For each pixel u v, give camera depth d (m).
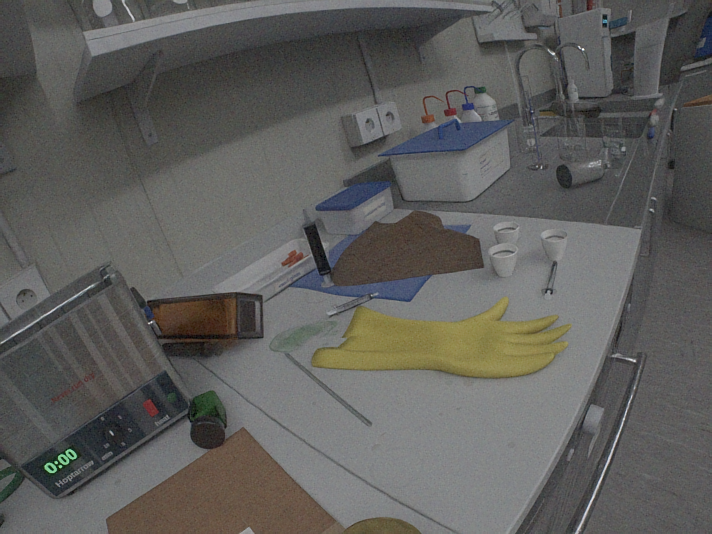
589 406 0.439
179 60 0.629
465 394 0.398
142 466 0.418
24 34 0.400
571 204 0.725
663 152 1.531
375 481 0.336
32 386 0.338
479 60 1.464
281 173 0.927
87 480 0.409
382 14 0.795
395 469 0.342
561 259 0.561
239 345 0.615
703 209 1.892
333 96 0.989
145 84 0.584
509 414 0.355
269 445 0.411
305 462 0.378
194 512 0.340
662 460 0.962
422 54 1.189
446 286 0.596
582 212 0.680
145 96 0.608
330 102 0.986
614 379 0.682
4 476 0.446
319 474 0.360
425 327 0.488
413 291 0.608
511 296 0.523
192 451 0.427
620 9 2.974
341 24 0.814
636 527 0.840
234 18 0.510
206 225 0.821
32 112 0.528
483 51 1.481
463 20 1.352
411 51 1.167
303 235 0.982
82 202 0.627
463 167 0.834
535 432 0.325
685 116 1.818
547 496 0.380
